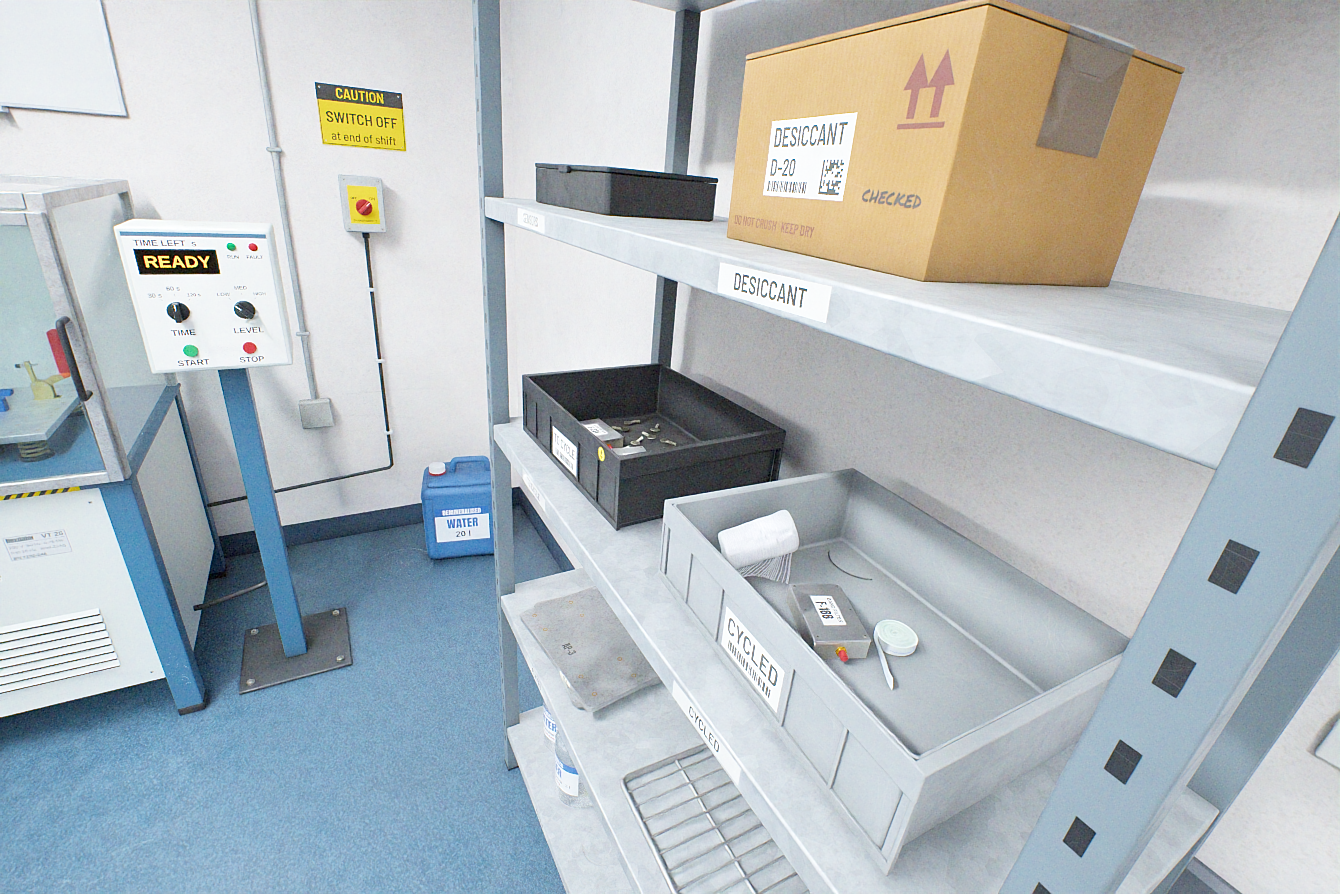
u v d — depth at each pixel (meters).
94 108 1.633
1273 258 0.499
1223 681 0.213
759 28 1.006
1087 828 0.263
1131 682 0.240
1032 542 0.720
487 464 2.397
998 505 0.752
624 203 0.790
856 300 0.342
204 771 1.493
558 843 1.263
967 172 0.372
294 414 2.217
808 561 0.812
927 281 0.395
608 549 0.817
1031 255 0.429
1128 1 0.560
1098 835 0.260
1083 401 0.244
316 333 2.150
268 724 1.638
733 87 1.086
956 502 0.805
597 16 1.507
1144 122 0.428
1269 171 0.493
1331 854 0.513
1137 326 0.300
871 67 0.410
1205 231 0.537
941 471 0.819
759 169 0.540
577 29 1.618
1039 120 0.382
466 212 2.243
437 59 2.008
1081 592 0.677
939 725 0.571
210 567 2.146
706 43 1.137
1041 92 0.373
